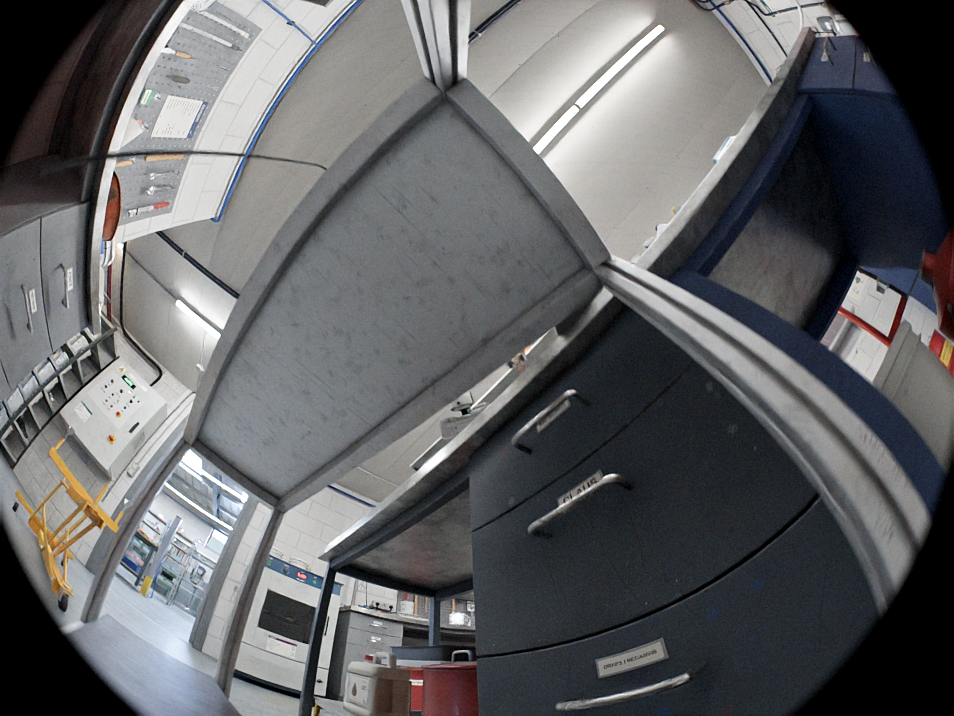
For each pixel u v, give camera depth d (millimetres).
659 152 1522
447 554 884
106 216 375
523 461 467
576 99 1393
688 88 1239
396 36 1162
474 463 582
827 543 67
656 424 302
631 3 923
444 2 115
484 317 491
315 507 2579
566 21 1094
